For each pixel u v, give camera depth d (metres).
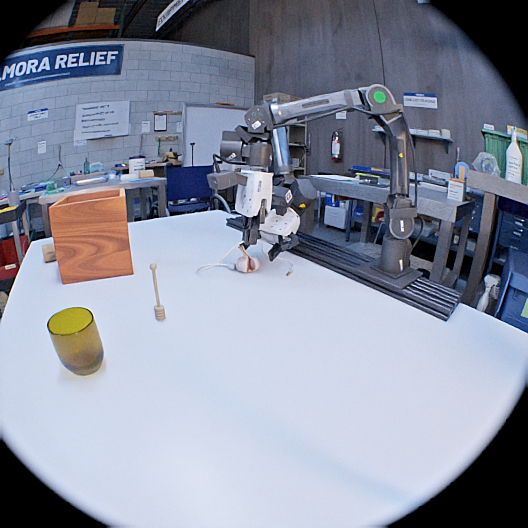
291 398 0.327
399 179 0.538
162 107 4.192
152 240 0.950
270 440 0.263
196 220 1.221
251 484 0.204
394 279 0.581
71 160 3.551
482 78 1.831
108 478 0.185
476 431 0.200
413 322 0.475
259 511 0.171
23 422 0.213
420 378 0.330
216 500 0.183
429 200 0.941
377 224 2.985
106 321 0.477
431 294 0.524
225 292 0.609
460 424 0.224
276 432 0.274
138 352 0.404
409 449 0.217
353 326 0.481
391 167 0.551
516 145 0.727
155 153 4.401
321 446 0.249
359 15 2.819
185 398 0.323
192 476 0.210
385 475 0.191
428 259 2.814
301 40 3.861
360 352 0.409
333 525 0.144
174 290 0.611
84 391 0.304
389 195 0.604
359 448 0.237
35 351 0.356
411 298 0.536
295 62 4.138
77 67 3.019
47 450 0.190
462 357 0.351
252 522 0.157
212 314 0.524
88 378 0.330
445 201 0.949
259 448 0.252
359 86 3.369
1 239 1.946
